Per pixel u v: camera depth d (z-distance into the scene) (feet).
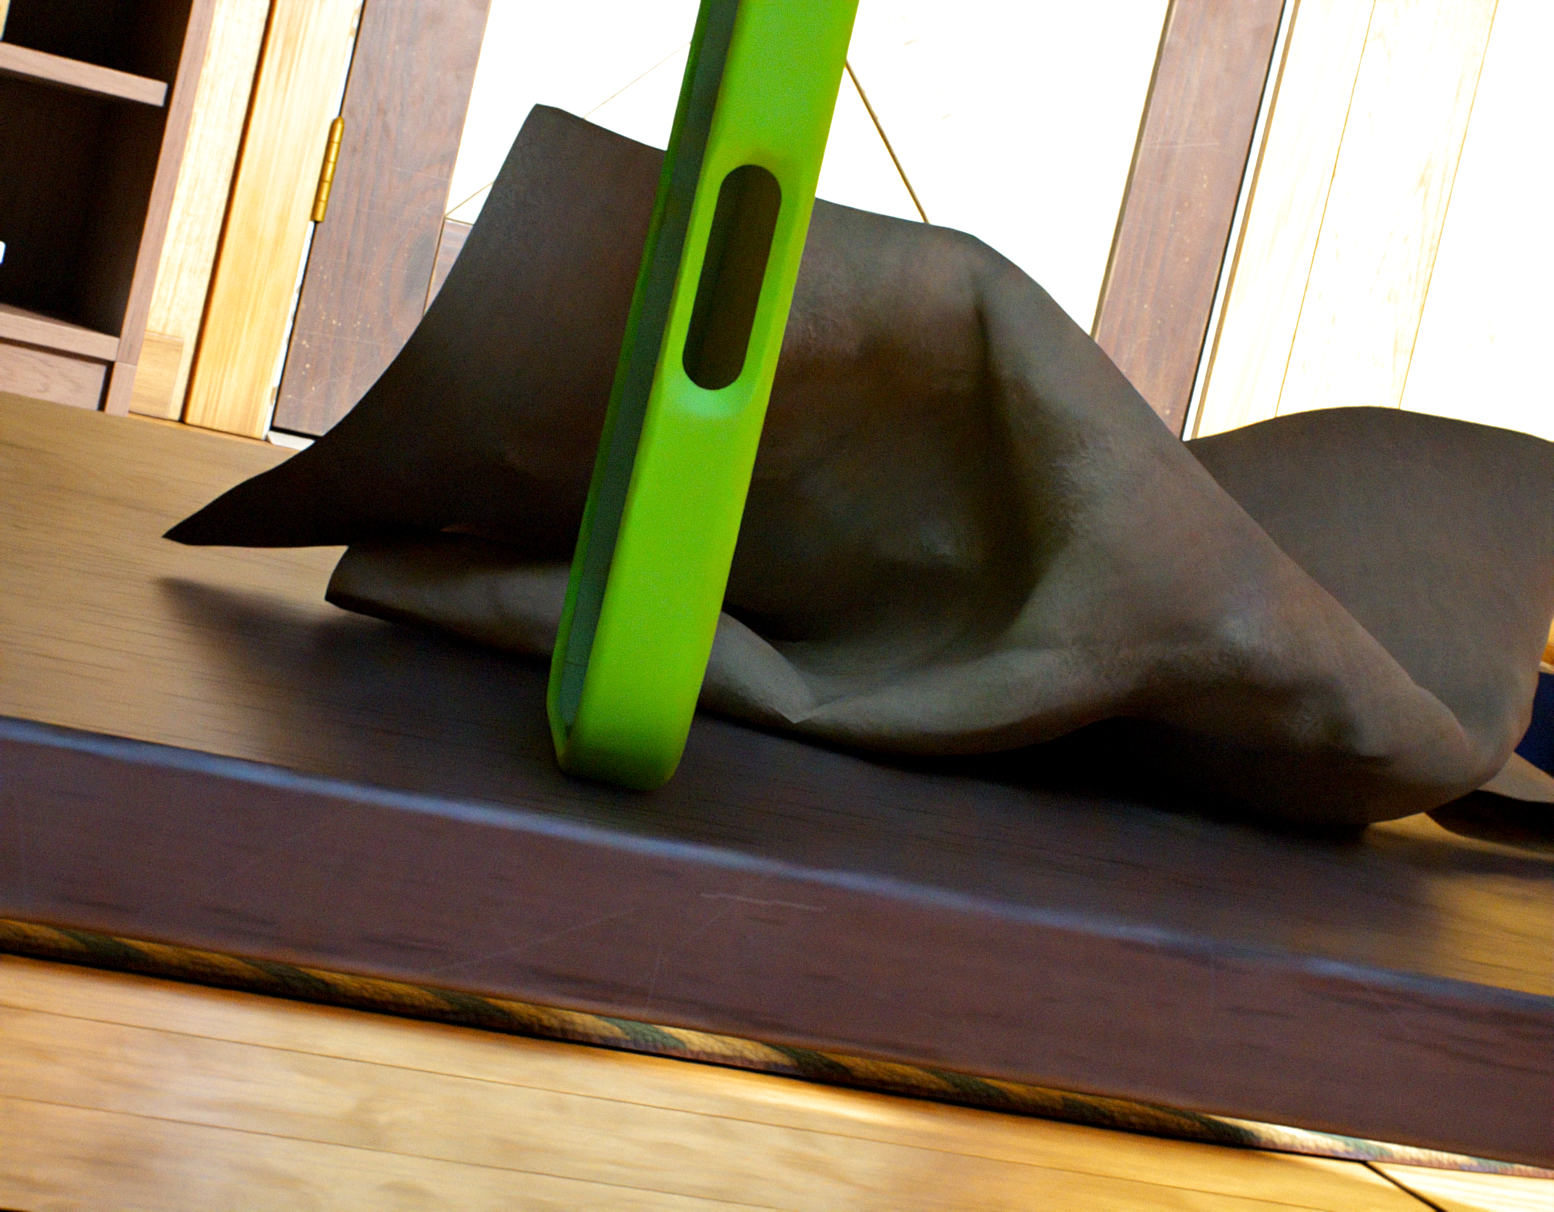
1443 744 1.494
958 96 11.265
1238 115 11.534
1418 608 1.611
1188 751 1.527
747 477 1.130
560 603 1.472
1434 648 1.581
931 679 1.434
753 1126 2.888
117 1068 2.584
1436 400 11.906
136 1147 2.377
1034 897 1.153
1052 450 1.413
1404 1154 3.373
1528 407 12.022
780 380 1.417
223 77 10.469
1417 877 1.489
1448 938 1.304
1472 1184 3.353
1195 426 11.614
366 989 2.991
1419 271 11.818
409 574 1.487
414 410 1.395
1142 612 1.402
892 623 1.529
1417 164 11.759
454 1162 2.536
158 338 10.477
